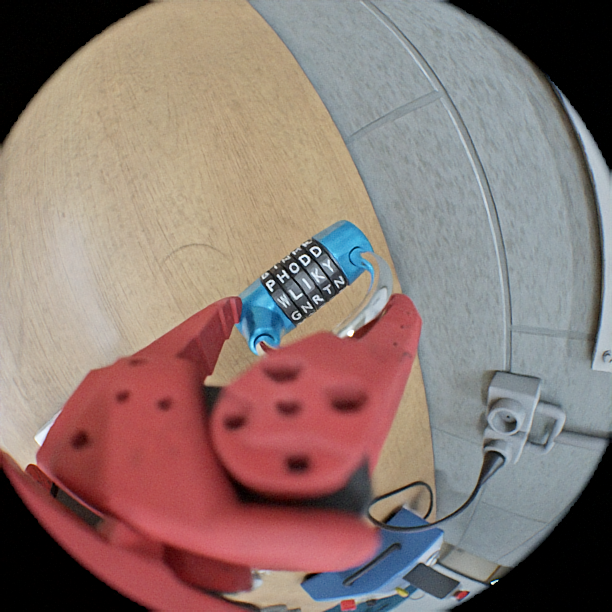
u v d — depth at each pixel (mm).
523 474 228
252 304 111
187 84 165
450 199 209
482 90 110
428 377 365
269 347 92
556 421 152
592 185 65
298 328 245
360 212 276
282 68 212
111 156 145
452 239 231
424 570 235
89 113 120
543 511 166
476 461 330
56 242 130
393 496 371
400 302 85
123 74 125
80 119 116
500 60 69
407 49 130
